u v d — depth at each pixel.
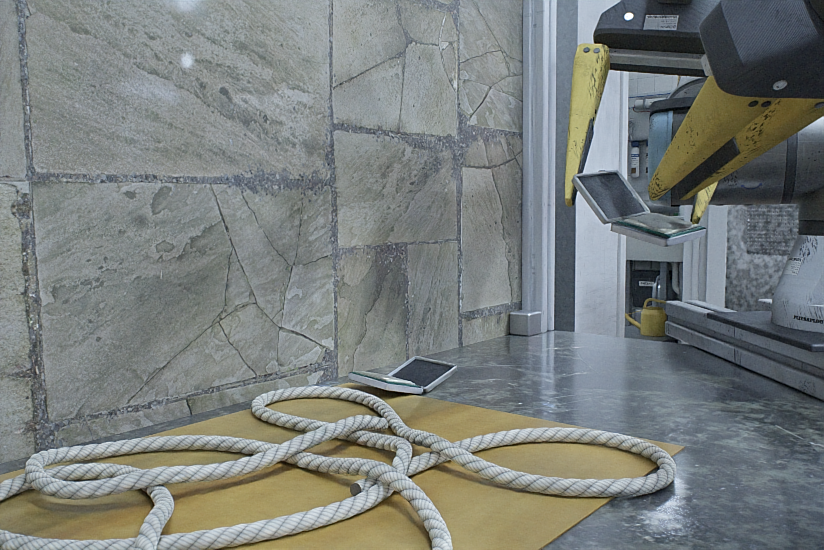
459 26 0.812
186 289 0.566
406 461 0.419
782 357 0.664
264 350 0.627
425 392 0.637
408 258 0.765
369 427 0.504
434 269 0.799
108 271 0.517
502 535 0.357
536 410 0.578
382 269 0.735
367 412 0.573
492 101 0.868
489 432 0.519
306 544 0.350
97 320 0.513
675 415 0.561
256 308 0.618
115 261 0.521
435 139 0.789
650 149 0.684
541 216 0.913
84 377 0.508
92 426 0.514
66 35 0.487
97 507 0.396
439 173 0.798
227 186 0.590
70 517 0.383
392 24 0.728
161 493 0.388
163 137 0.544
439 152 0.796
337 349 0.693
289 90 0.633
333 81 0.672
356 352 0.713
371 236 0.721
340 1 0.673
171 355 0.559
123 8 0.516
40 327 0.483
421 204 0.777
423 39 0.766
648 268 6.639
